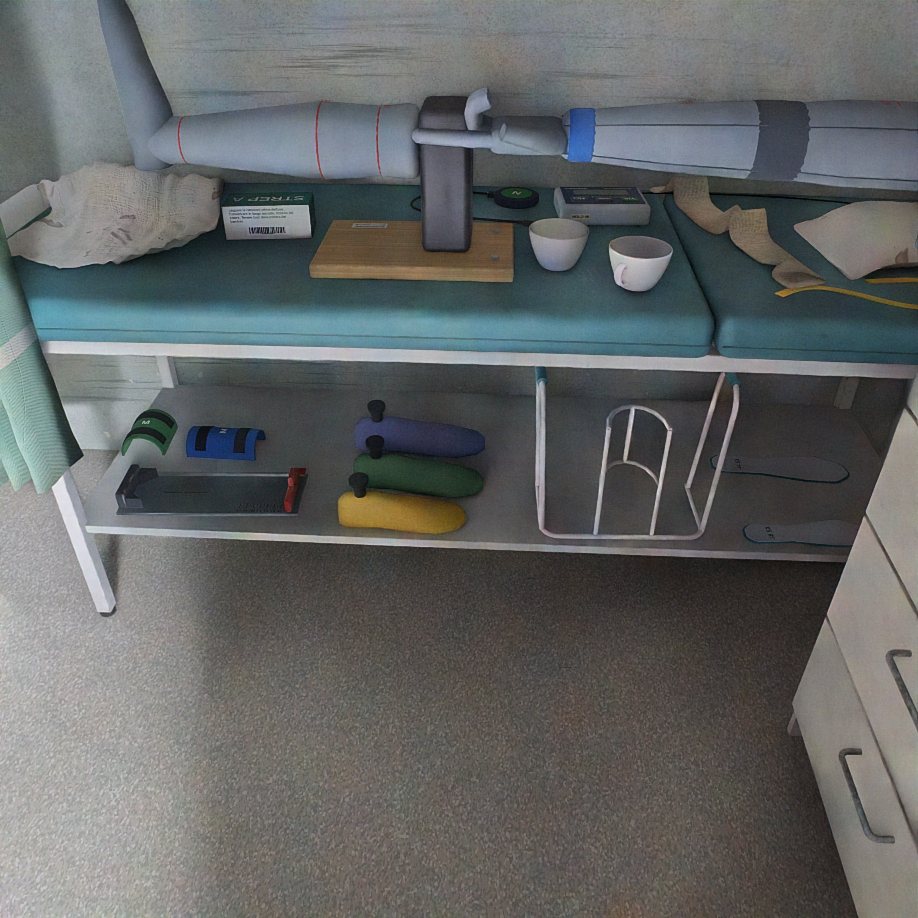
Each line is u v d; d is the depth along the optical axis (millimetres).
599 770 1383
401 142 1202
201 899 1201
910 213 1357
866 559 1120
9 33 1558
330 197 1604
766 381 1919
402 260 1286
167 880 1224
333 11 1510
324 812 1319
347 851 1266
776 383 1921
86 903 1192
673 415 1856
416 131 869
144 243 1379
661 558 1814
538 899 1205
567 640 1621
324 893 1211
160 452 1735
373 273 1272
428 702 1499
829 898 1200
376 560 1808
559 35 1514
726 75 1536
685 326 1183
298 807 1326
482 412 1865
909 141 836
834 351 1189
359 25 1522
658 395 1959
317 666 1566
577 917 1183
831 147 845
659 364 1253
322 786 1358
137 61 1184
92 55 1576
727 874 1234
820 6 1456
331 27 1527
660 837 1284
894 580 1038
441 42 1533
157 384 2021
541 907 1195
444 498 1610
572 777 1373
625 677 1545
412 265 1270
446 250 1303
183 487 1627
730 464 1695
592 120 867
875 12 1455
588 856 1259
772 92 1548
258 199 1412
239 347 1277
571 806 1329
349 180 1698
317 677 1544
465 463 1705
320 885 1221
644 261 1189
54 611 1677
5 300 1166
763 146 851
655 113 860
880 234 1304
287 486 1631
